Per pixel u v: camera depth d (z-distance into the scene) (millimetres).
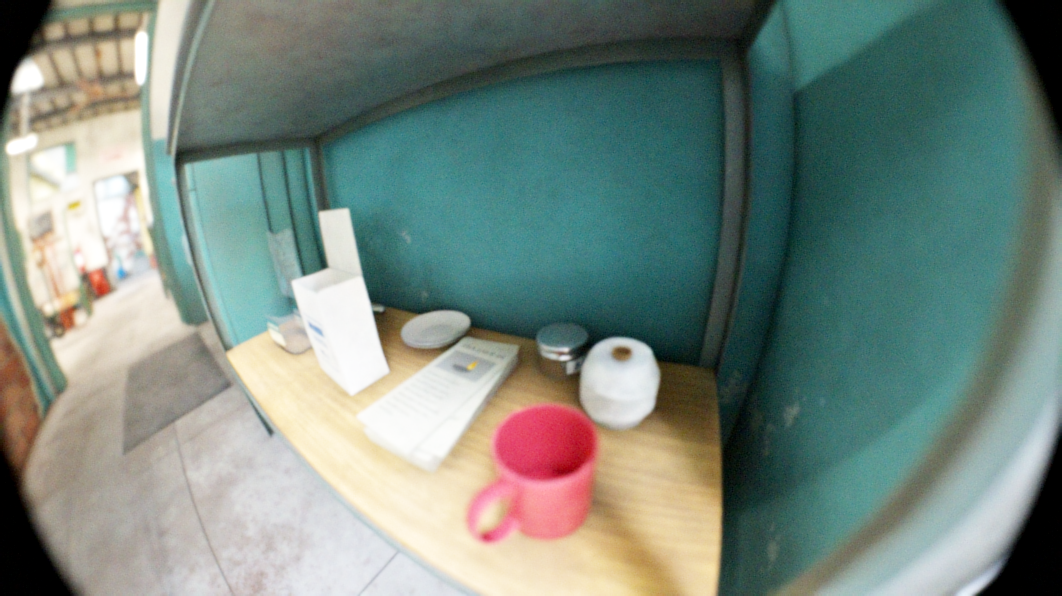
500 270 546
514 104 429
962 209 51
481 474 274
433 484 260
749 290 367
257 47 179
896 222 109
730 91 277
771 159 299
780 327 320
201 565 203
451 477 270
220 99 243
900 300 105
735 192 318
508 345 469
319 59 257
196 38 103
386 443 290
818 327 218
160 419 489
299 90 326
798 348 257
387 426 303
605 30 284
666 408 341
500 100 436
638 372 288
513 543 201
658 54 298
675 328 437
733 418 433
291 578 263
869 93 113
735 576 210
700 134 333
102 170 1756
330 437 309
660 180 378
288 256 748
